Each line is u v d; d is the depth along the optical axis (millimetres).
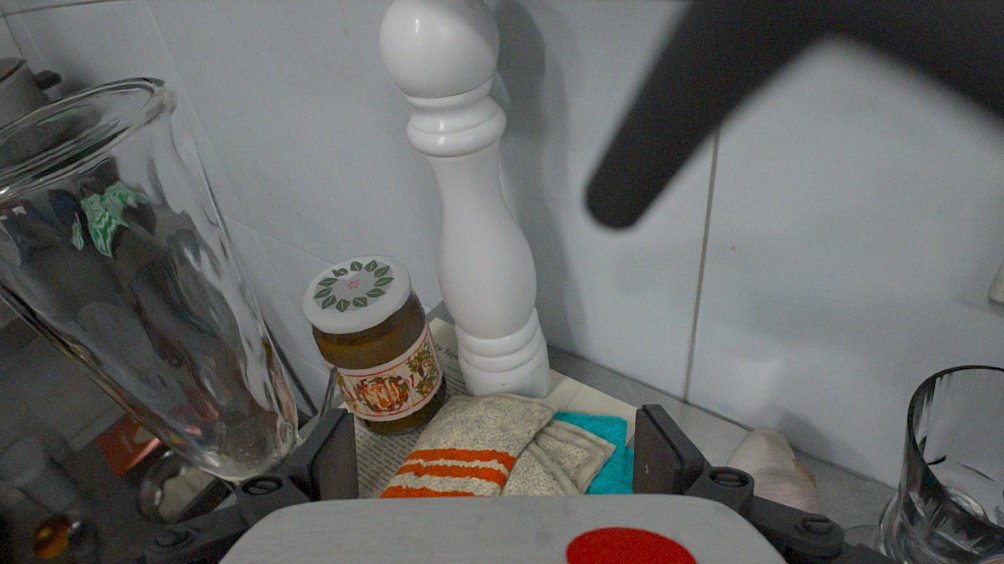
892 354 287
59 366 1224
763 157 267
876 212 249
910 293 261
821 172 254
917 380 286
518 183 381
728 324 345
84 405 1300
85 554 1067
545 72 313
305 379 1042
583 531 95
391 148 443
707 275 332
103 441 1263
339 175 516
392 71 260
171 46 563
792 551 118
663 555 87
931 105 208
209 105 591
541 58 309
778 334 326
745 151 271
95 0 615
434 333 495
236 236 792
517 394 402
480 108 281
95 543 1085
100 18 636
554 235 391
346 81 424
